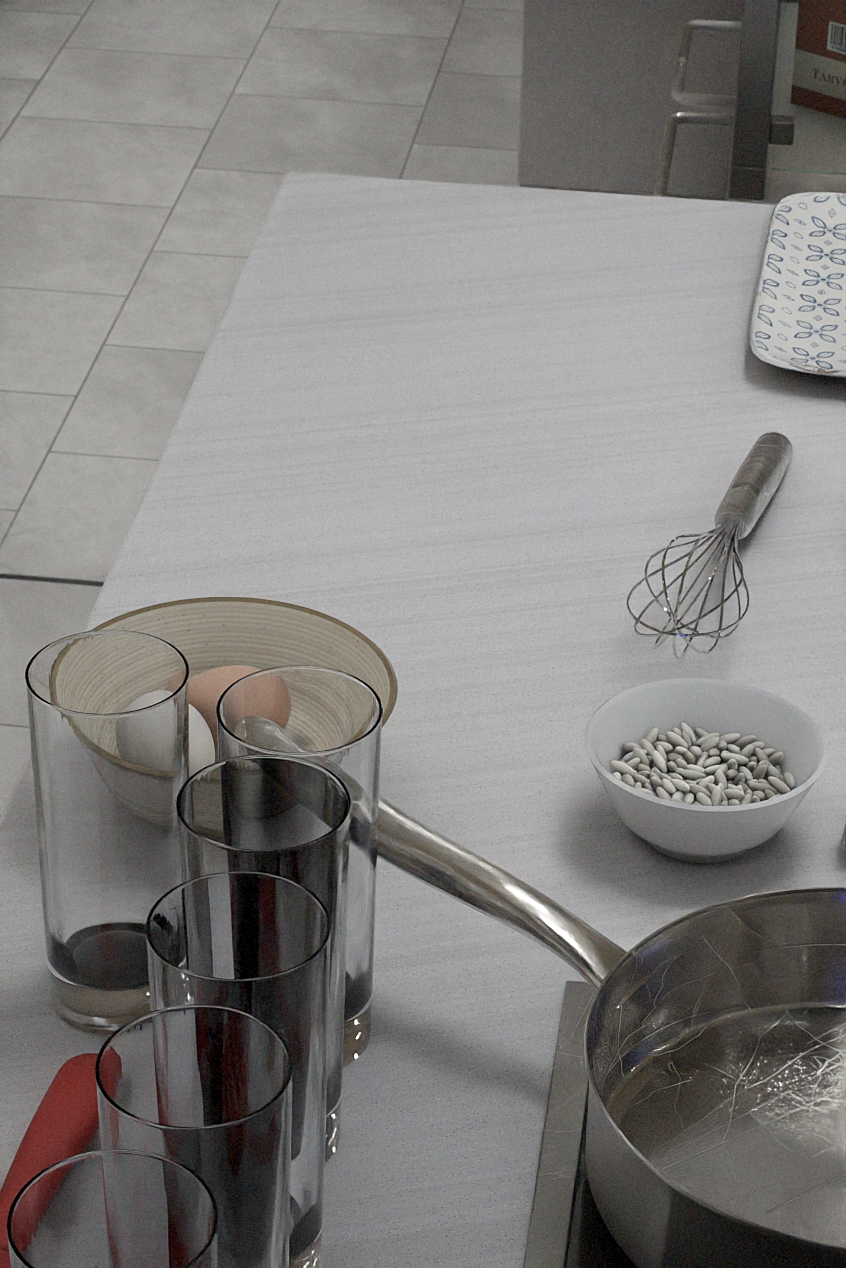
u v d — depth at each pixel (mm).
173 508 1670
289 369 1820
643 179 4150
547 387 1806
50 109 4649
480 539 1648
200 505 1674
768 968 1276
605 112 4108
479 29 4987
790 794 1356
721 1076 1252
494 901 1243
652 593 1521
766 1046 1269
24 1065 1261
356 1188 1201
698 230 2008
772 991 1283
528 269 1950
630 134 4119
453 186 2063
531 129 4134
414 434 1751
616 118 4111
